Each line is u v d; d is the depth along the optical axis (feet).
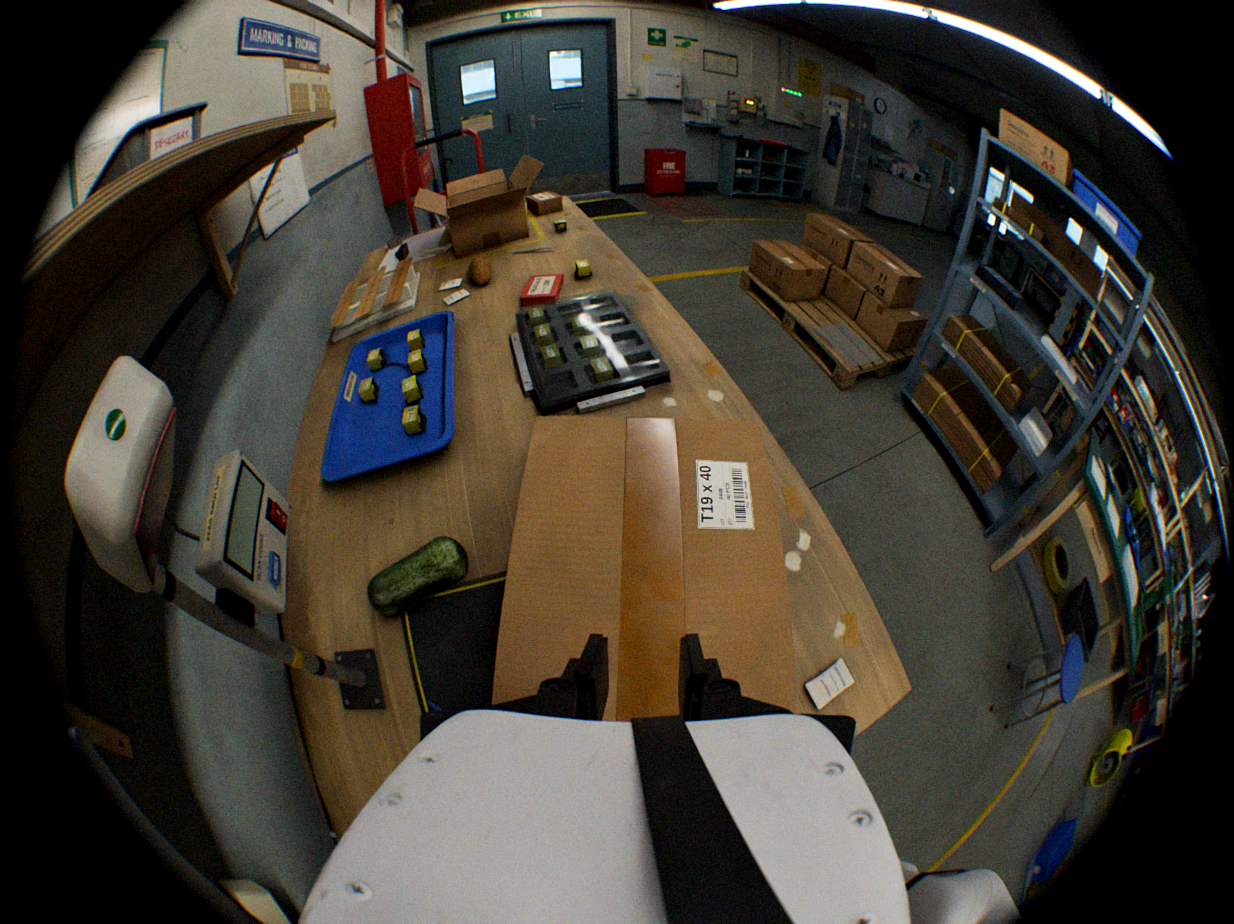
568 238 3.260
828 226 6.009
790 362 6.124
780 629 0.850
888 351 5.760
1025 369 6.761
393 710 1.039
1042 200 6.899
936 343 6.867
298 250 2.022
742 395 1.981
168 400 0.221
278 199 1.500
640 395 1.957
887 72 7.316
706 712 0.298
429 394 2.032
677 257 8.438
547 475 1.143
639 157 10.930
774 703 0.729
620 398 1.925
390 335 2.317
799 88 8.584
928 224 14.469
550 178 11.091
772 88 8.816
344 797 0.698
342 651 1.137
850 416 5.390
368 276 3.230
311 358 2.320
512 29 5.776
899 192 12.146
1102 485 1.419
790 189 12.952
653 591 0.930
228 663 0.692
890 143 11.207
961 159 11.522
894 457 4.891
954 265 3.376
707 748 0.209
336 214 2.756
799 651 1.199
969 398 4.514
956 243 14.813
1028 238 1.825
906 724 2.554
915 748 2.289
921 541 4.023
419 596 1.260
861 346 5.833
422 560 1.276
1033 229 1.754
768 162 11.061
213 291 0.989
